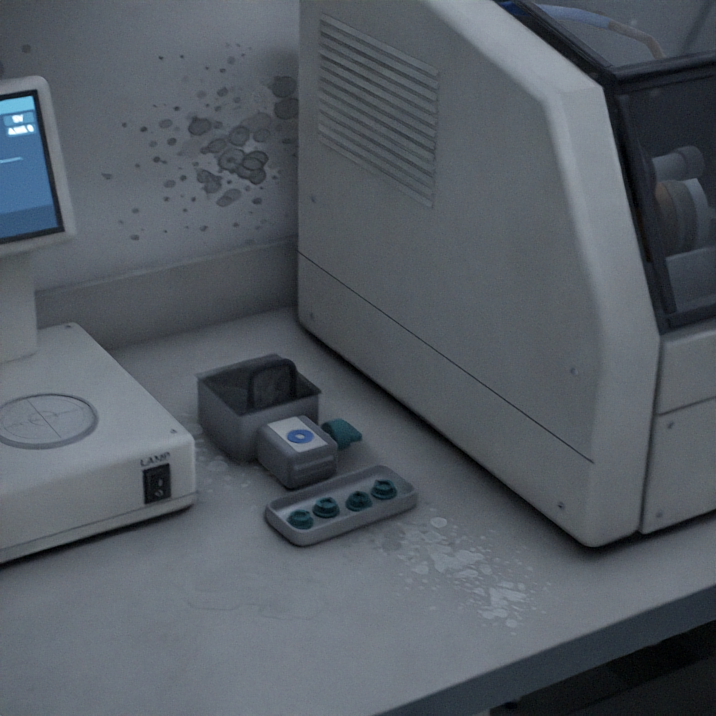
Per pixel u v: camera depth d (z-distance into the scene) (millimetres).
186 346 1757
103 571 1392
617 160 1338
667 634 1388
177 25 1653
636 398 1355
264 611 1347
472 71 1388
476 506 1492
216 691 1257
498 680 1296
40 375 1523
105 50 1623
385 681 1271
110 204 1696
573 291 1337
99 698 1247
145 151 1692
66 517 1396
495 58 1360
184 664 1285
